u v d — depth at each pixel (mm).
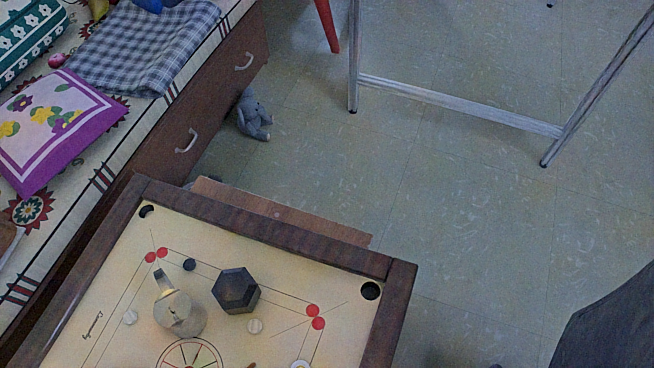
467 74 1810
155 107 1192
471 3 2127
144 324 799
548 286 1258
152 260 878
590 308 657
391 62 1866
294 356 759
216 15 1329
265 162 1577
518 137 1600
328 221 962
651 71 1801
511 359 1142
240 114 1471
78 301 823
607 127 1616
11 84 1242
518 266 1302
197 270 863
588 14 2064
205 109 1471
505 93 1739
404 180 1507
